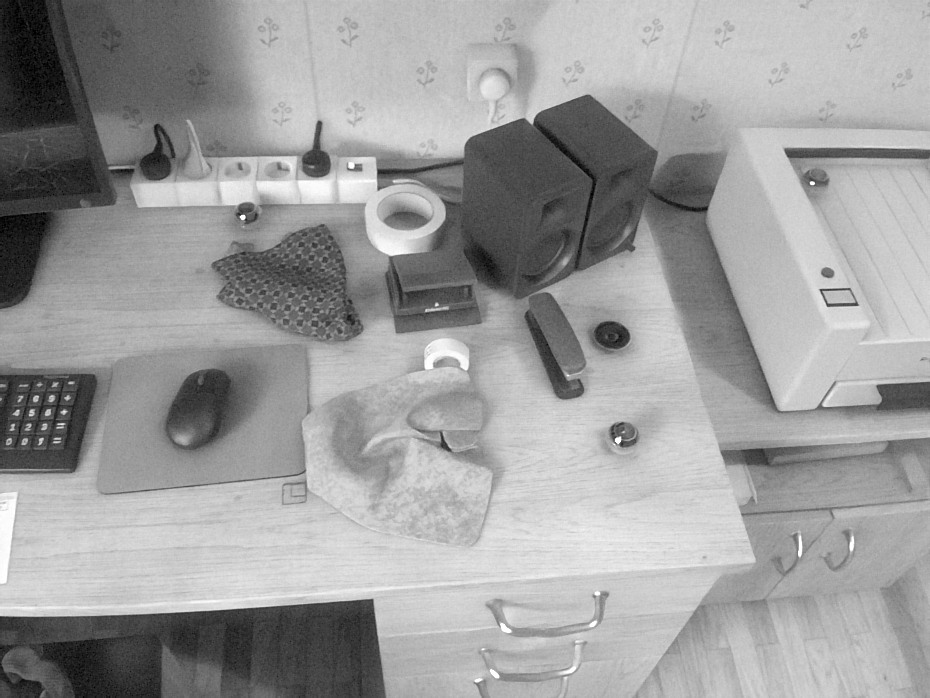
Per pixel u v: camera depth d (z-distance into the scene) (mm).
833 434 1099
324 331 1034
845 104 1282
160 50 1091
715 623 1608
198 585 834
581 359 975
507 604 969
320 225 1141
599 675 1242
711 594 1534
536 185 980
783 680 1545
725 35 1165
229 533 872
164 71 1117
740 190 1191
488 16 1106
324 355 1026
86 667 1047
